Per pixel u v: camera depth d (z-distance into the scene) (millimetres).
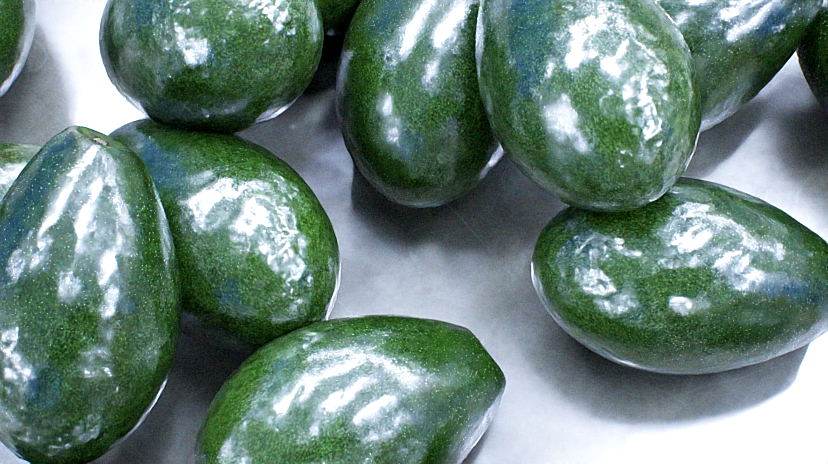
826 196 588
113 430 485
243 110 524
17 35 573
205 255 509
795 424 550
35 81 616
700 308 505
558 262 521
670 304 505
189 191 516
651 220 510
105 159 483
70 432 477
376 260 580
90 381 470
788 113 604
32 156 538
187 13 507
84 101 612
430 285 575
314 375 489
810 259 519
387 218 588
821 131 600
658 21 494
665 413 552
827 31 565
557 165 490
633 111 478
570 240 519
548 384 558
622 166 481
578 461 545
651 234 507
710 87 552
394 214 588
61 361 466
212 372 562
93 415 476
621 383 557
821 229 582
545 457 546
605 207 497
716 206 515
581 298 516
